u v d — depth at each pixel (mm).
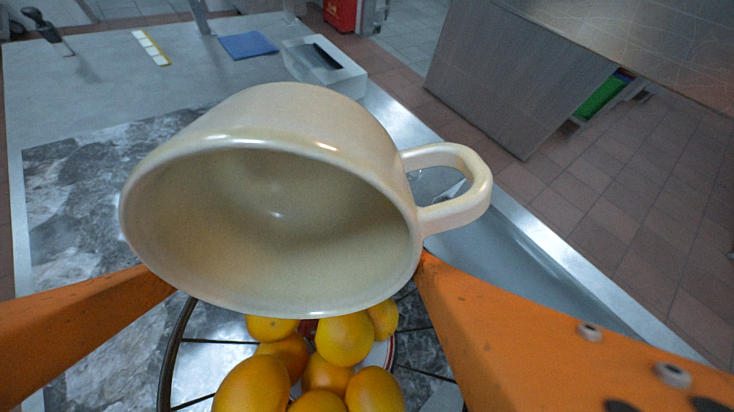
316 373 256
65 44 585
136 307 70
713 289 1415
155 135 493
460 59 1831
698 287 1409
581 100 1381
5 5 1790
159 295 78
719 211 1819
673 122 2528
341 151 50
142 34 692
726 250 1604
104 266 346
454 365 51
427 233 69
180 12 2432
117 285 65
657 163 2065
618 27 73
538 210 1579
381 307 299
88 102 521
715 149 2331
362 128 66
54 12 1942
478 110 1908
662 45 68
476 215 68
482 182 68
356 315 259
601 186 1798
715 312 1331
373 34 2752
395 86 2194
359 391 227
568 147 2022
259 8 2209
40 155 432
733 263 1548
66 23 2017
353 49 2484
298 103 61
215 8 2532
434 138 610
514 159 1839
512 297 56
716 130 2557
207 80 619
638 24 69
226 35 747
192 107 553
